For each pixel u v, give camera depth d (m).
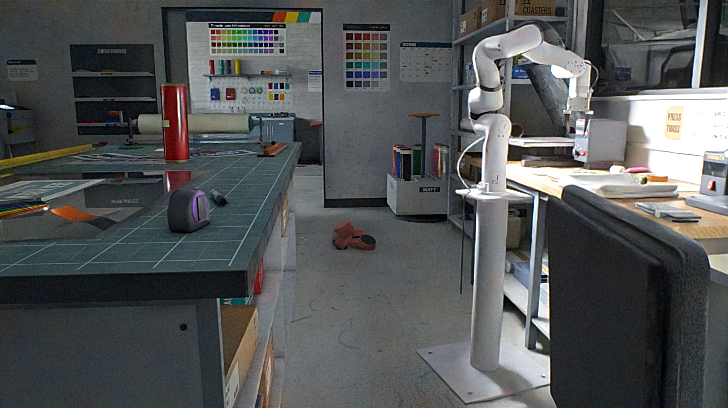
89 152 2.370
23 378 0.706
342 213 5.271
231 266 0.670
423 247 4.000
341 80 5.317
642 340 0.536
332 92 5.332
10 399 0.710
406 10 5.245
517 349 2.284
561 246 0.820
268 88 9.993
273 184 1.375
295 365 2.173
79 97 4.964
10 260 0.691
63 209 0.966
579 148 2.509
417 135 5.509
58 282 0.632
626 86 7.701
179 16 5.161
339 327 2.551
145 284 0.644
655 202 1.643
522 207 3.676
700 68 2.056
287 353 2.279
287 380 2.052
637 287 0.541
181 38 5.204
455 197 4.802
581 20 2.949
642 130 2.413
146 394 0.729
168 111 1.849
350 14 5.198
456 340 2.405
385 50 5.298
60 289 0.634
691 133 2.083
